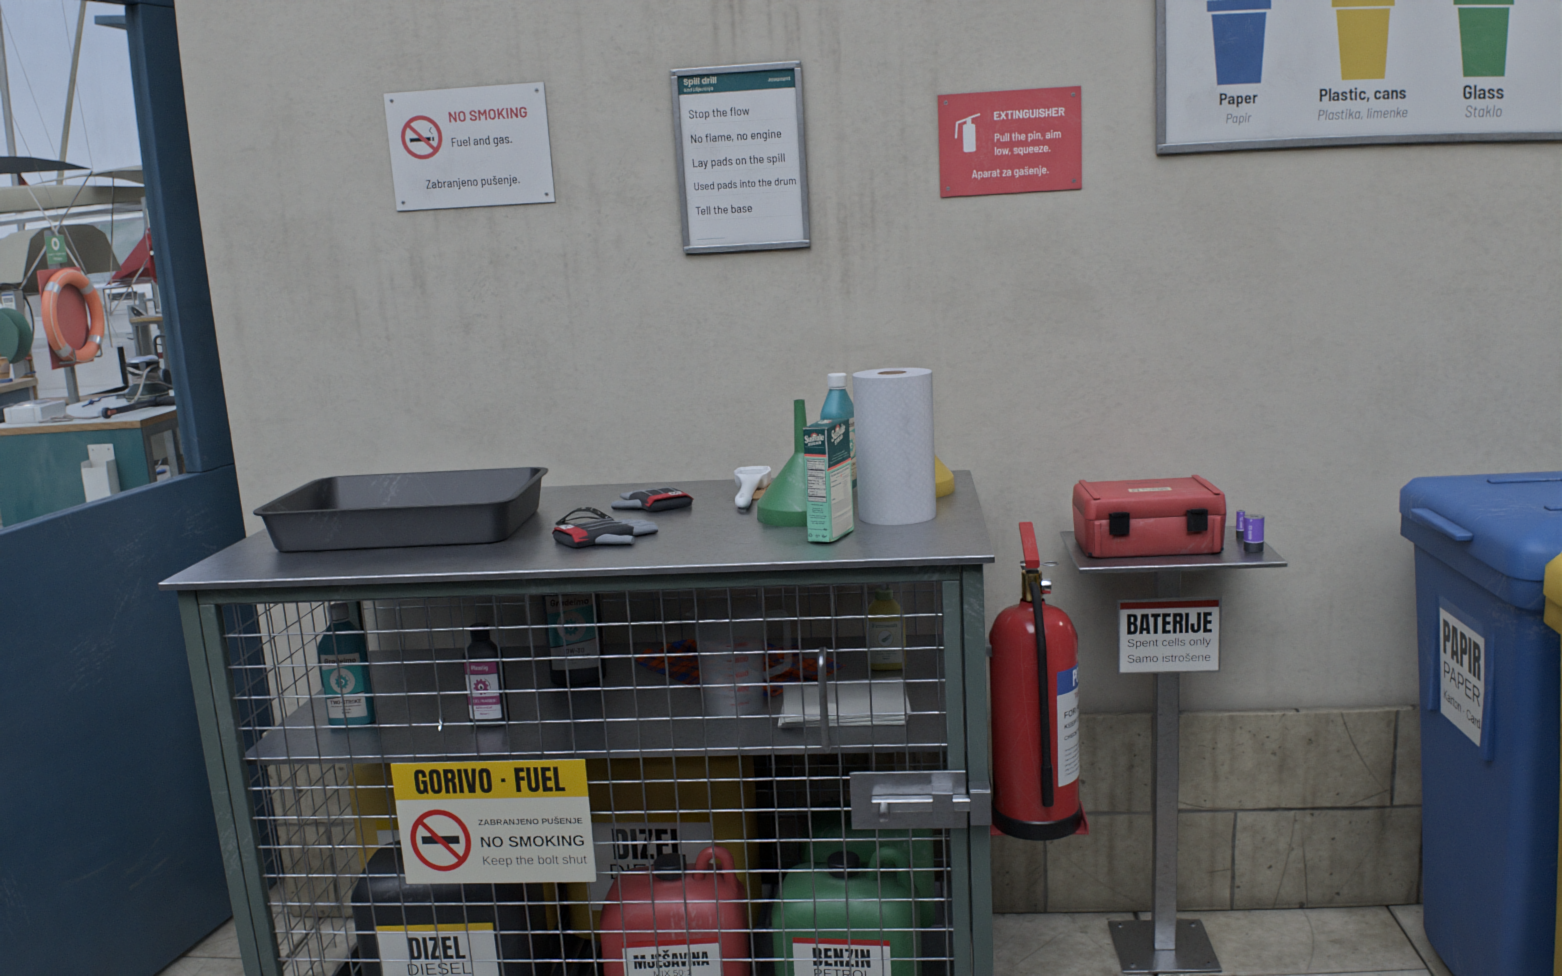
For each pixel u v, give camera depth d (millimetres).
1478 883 2133
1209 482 2304
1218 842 2568
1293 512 2430
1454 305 2321
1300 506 2427
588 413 2500
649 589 1897
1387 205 2293
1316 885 2571
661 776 2290
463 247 2448
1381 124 2257
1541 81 2214
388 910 2124
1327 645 2482
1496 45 2207
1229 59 2255
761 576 1877
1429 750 2305
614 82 2357
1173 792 2396
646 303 2443
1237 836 2562
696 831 2304
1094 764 2553
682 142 2365
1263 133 2278
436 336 2491
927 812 1935
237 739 2013
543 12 2340
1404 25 2215
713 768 2286
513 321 2472
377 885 2133
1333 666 2490
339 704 2161
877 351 2427
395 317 2490
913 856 2315
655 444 2503
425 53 2373
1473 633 2068
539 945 2213
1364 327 2344
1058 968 2444
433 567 1935
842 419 1956
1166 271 2351
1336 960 2402
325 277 2483
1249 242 2328
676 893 2145
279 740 2131
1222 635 2495
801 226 2381
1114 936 2526
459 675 2392
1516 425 2359
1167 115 2285
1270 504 2430
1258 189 2306
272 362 2530
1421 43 2219
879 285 2399
